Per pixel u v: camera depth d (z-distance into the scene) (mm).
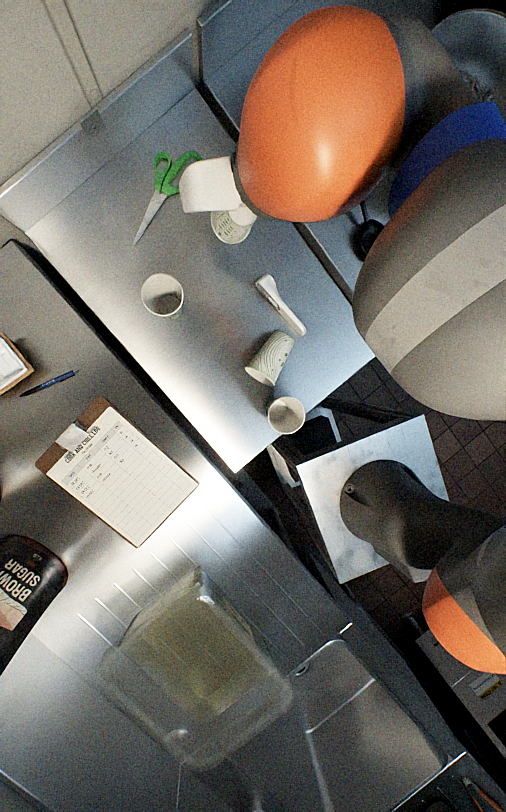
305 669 1180
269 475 1699
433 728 899
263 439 745
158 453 721
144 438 714
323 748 1149
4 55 406
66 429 678
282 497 1722
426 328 180
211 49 593
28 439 695
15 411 685
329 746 1141
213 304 696
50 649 762
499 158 166
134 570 755
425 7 661
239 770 856
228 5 544
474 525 532
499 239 155
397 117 225
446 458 1785
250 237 686
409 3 657
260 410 736
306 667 1179
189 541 760
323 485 824
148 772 754
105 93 539
